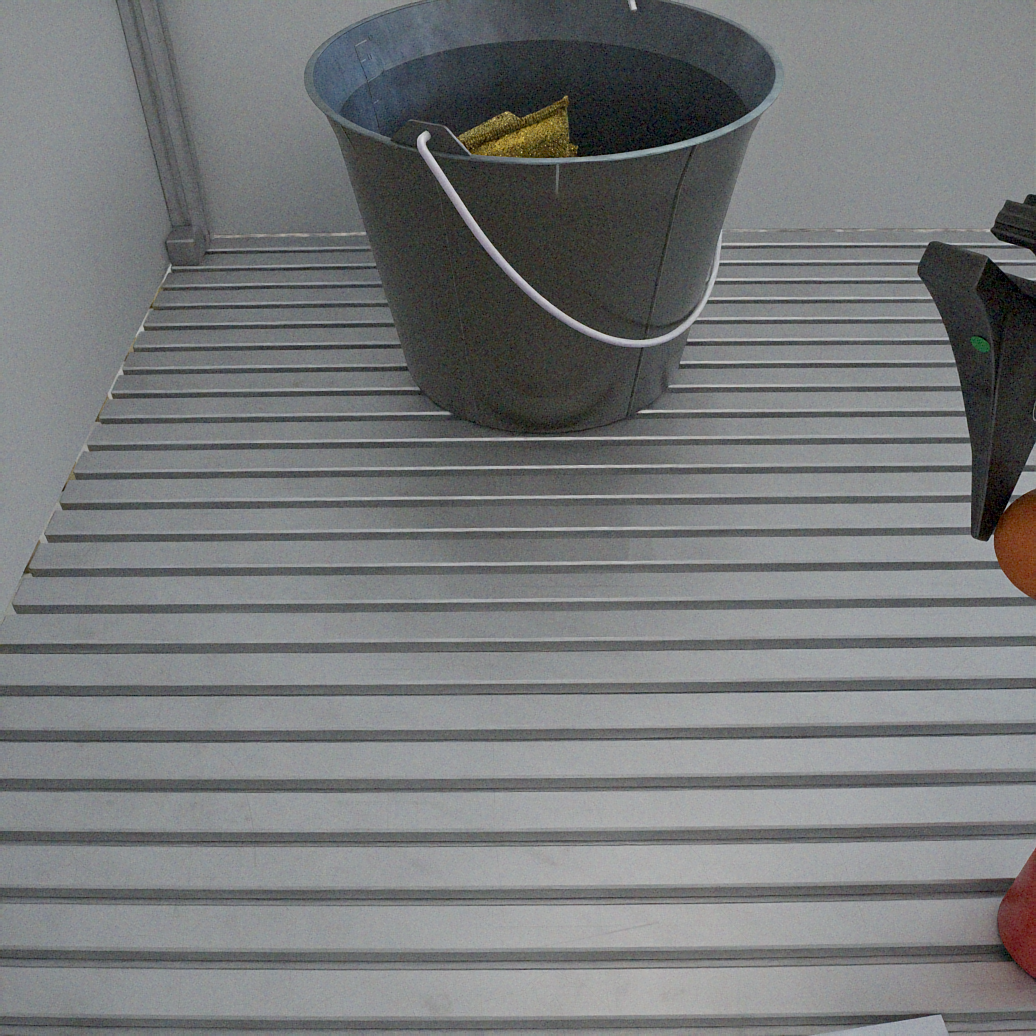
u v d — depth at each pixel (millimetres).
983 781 582
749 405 818
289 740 609
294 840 560
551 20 836
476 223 617
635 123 856
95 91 810
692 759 583
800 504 734
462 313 714
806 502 747
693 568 699
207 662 637
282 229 1023
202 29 893
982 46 903
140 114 907
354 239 1016
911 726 601
